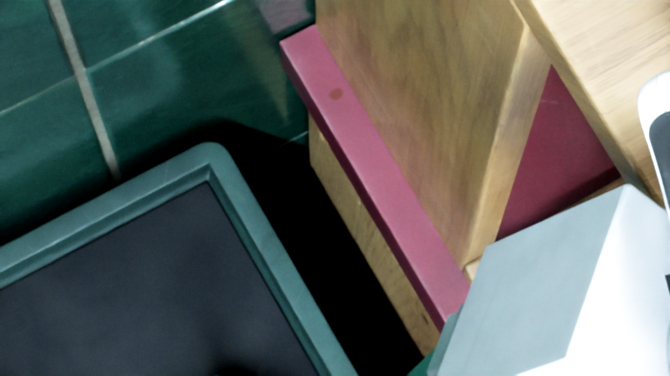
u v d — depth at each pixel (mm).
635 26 659
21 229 1073
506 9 686
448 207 953
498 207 915
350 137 1021
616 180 1020
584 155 1037
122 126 1018
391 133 990
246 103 1097
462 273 1008
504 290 620
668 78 558
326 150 1137
